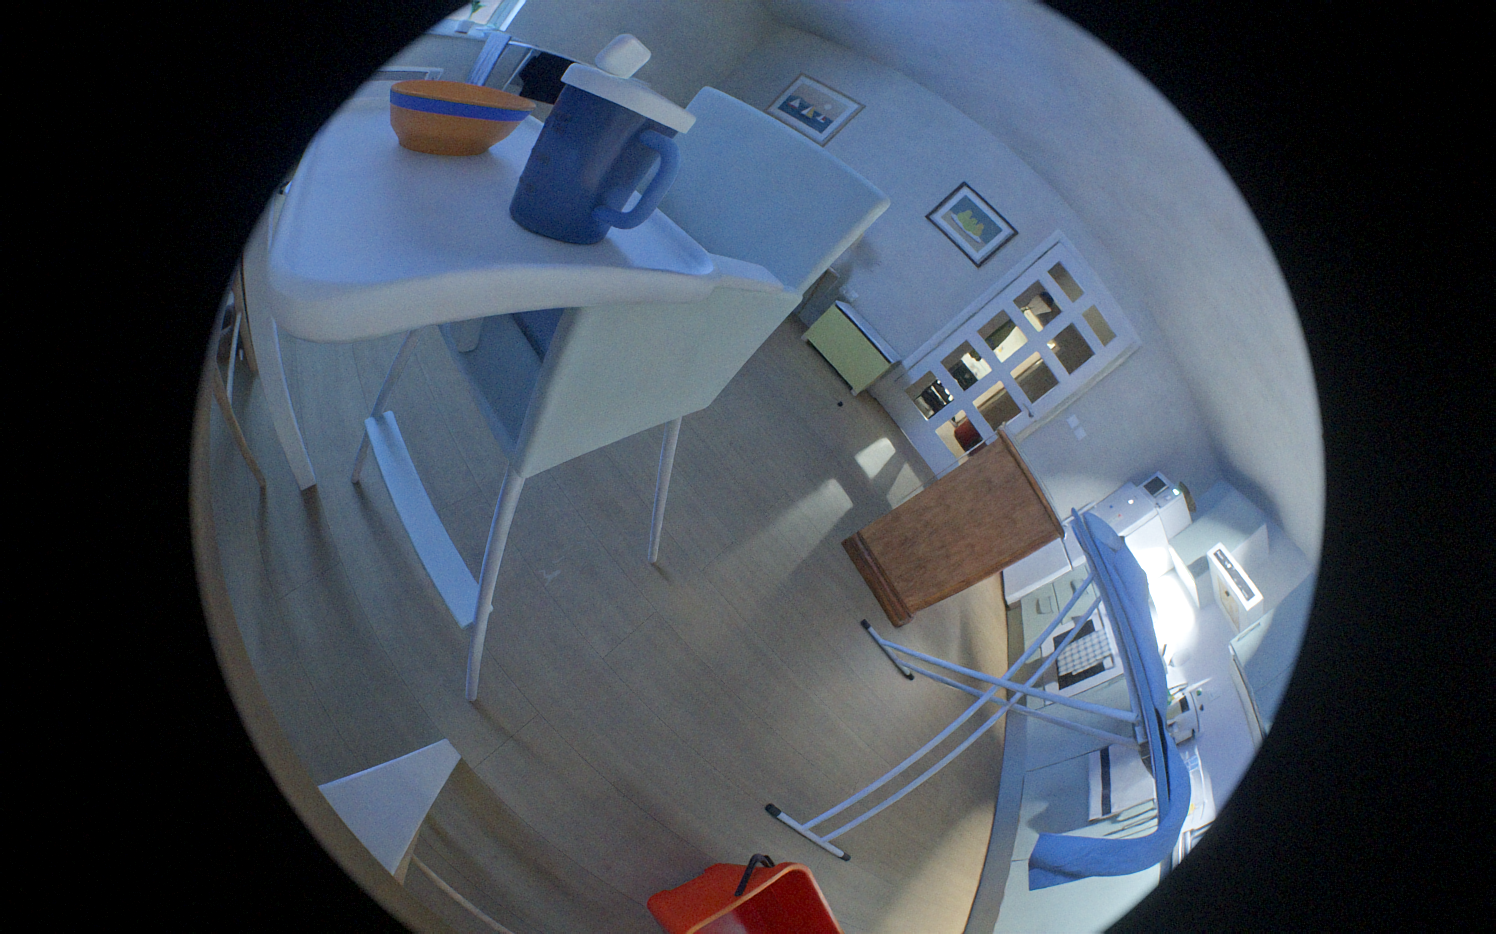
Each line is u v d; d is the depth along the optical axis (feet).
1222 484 5.104
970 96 4.517
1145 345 5.704
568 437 1.001
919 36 3.374
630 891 1.411
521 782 1.550
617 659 2.471
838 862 2.280
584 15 3.168
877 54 5.135
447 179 0.395
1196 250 2.388
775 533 4.337
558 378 0.746
